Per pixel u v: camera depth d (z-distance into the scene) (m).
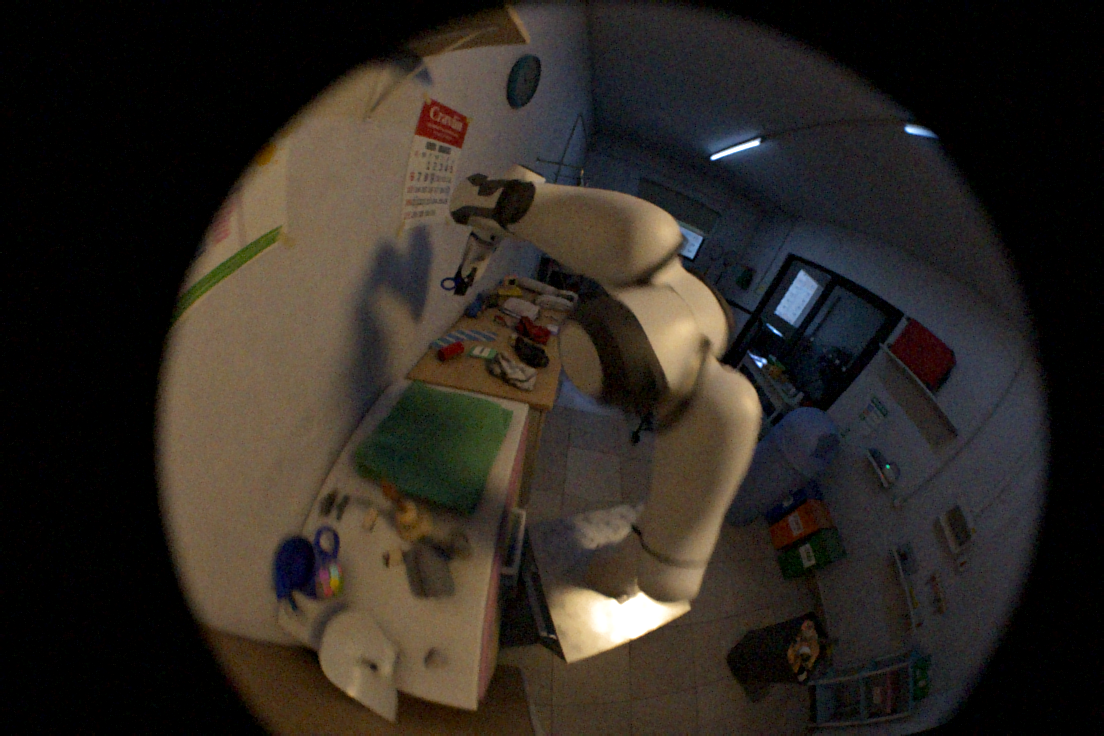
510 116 0.443
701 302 0.222
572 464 1.736
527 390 0.806
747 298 3.171
